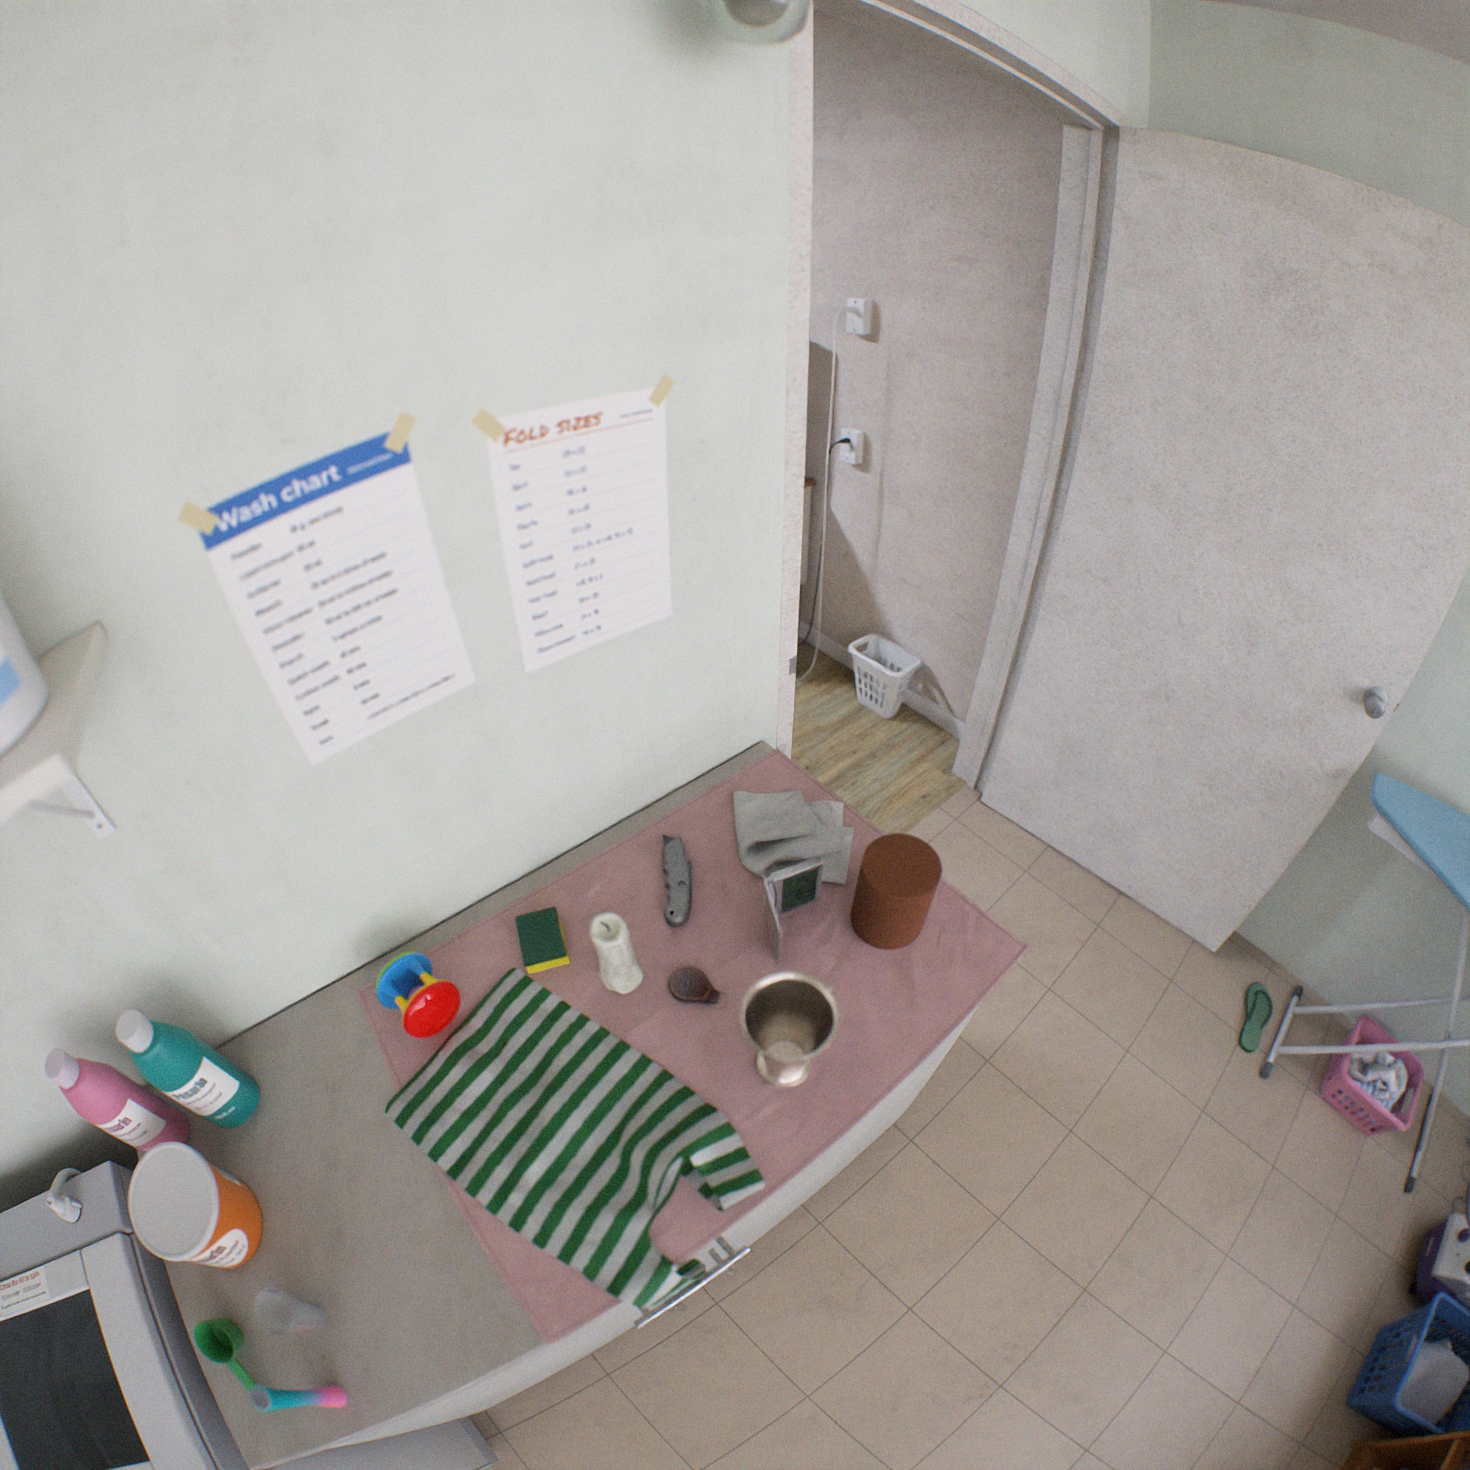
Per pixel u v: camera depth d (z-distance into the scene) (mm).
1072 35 652
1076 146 977
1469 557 734
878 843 796
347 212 362
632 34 390
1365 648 1011
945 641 2293
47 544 317
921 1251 1129
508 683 736
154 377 328
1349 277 690
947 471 1956
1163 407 1161
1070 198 1071
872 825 978
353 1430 317
